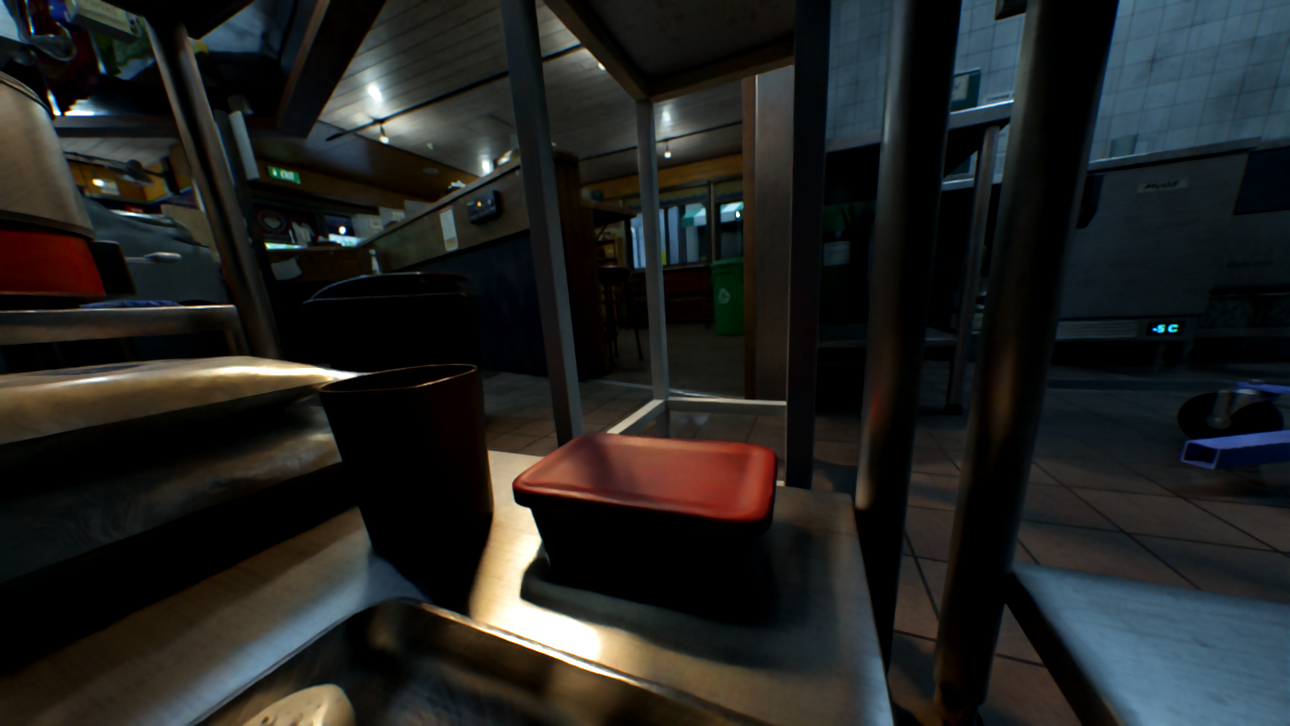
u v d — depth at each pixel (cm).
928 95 23.1
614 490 26.9
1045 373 24.7
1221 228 136.4
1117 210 145.0
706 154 567.7
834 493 34.6
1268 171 134.1
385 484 27.8
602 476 29.3
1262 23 156.0
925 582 49.4
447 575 27.0
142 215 171.5
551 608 23.4
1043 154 22.1
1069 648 23.0
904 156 24.4
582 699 16.3
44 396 25.5
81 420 26.2
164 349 151.0
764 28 66.1
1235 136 165.5
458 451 30.0
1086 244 150.4
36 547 23.4
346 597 25.5
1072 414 105.5
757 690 17.8
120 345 84.4
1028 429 25.5
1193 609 25.0
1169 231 141.3
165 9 50.7
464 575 26.9
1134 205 143.0
